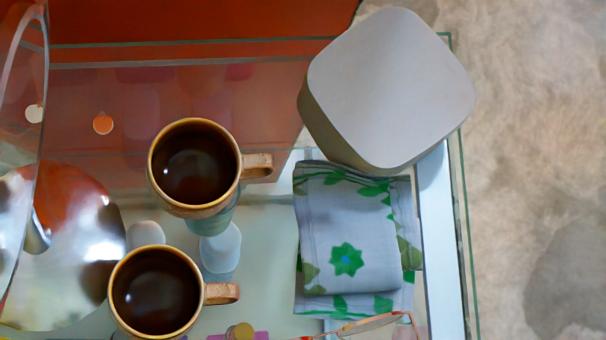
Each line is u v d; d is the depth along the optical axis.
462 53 1.798
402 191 0.756
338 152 0.741
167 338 0.695
